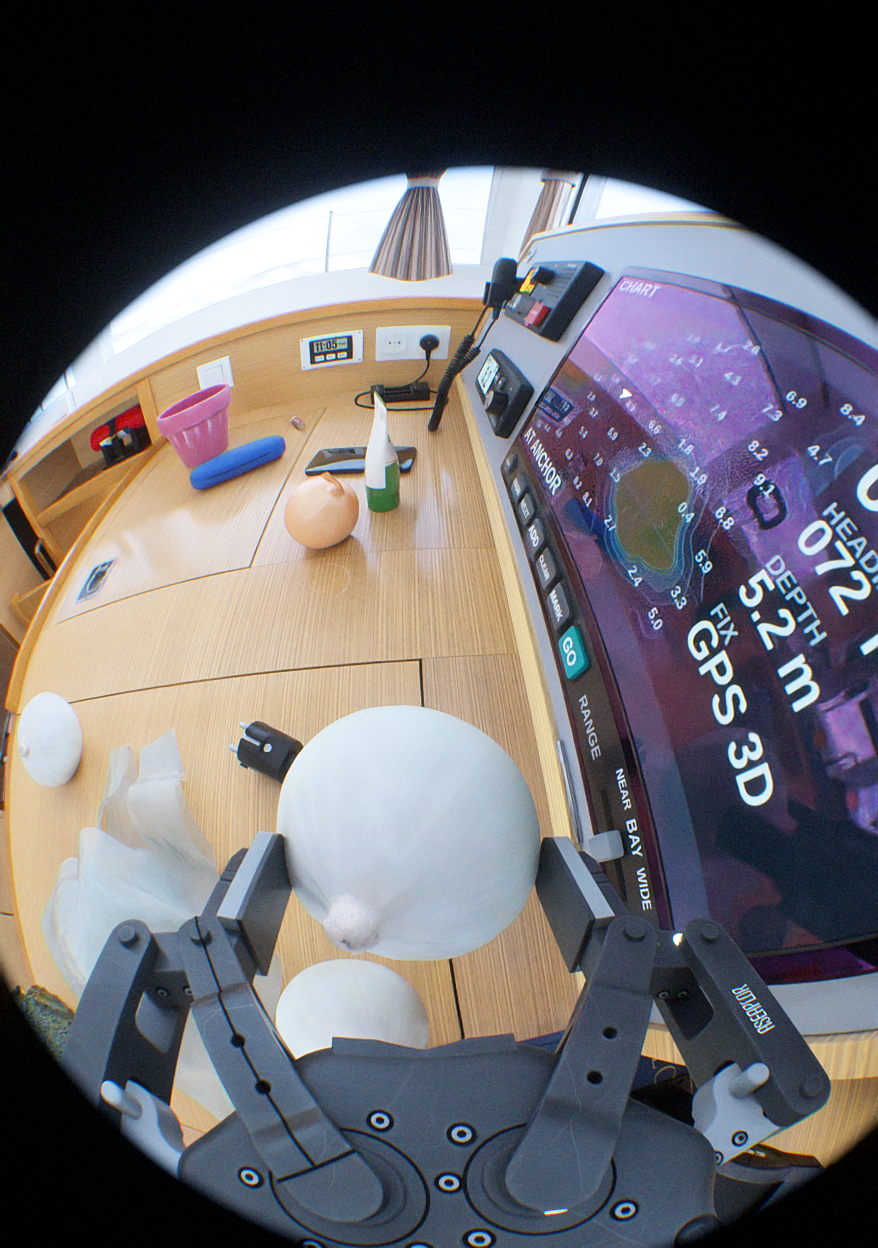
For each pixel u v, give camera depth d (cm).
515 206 23.7
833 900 7.1
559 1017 21.4
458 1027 20.4
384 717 10.6
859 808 6.9
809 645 8.6
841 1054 5.0
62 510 44.9
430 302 41.4
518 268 30.8
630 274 11.6
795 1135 9.9
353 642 31.4
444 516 40.1
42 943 12.8
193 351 32.7
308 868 9.0
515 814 10.3
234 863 8.5
